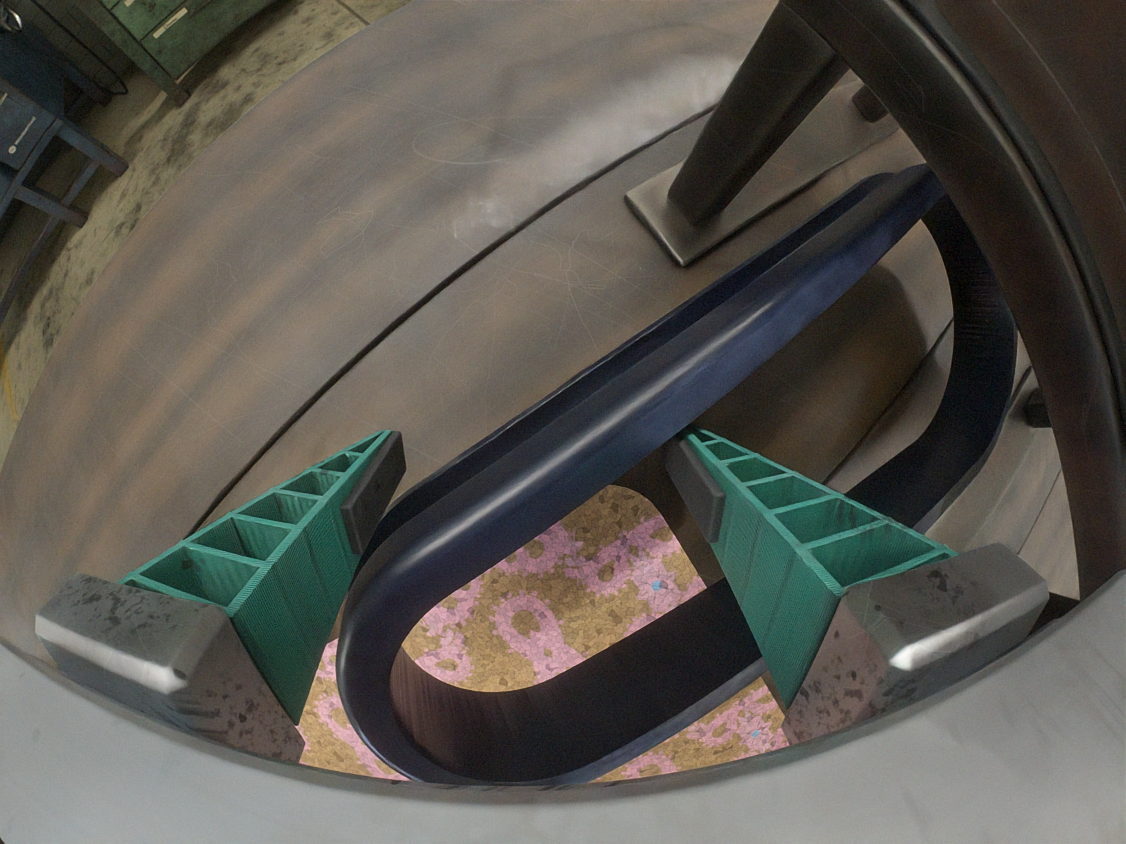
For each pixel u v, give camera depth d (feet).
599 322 0.593
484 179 0.584
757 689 0.587
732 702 0.584
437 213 0.579
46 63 1.399
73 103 2.437
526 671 0.562
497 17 0.590
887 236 0.320
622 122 0.602
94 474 0.518
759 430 0.608
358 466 0.245
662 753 0.574
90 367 0.520
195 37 2.505
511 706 0.378
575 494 0.257
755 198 0.595
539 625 0.564
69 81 2.234
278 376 0.557
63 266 2.962
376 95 0.573
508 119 0.589
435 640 0.553
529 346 0.585
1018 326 0.223
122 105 3.019
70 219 2.739
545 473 0.251
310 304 0.562
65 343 0.512
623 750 0.312
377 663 0.234
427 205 0.578
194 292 0.545
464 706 0.357
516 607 0.563
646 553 0.577
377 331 0.570
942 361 0.641
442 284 0.580
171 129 3.120
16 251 2.817
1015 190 0.166
